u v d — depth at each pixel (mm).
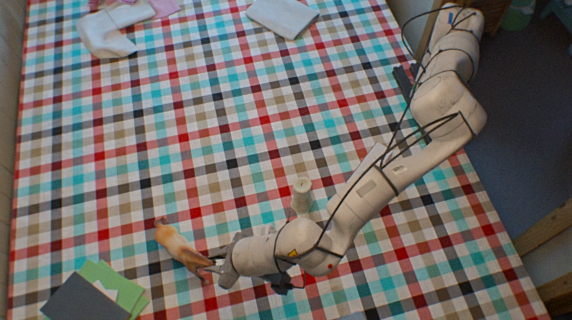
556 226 1474
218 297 1022
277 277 878
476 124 657
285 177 1177
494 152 2256
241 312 1006
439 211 1126
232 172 1185
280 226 1109
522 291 1025
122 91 1324
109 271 1034
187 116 1277
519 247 1718
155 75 1354
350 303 1014
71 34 1444
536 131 2319
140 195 1153
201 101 1303
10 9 1660
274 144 1228
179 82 1339
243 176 1179
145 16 1456
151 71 1362
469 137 662
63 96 1316
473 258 1065
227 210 1131
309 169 1189
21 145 1231
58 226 1110
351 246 1082
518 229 2048
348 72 1356
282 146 1225
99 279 1025
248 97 1309
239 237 867
